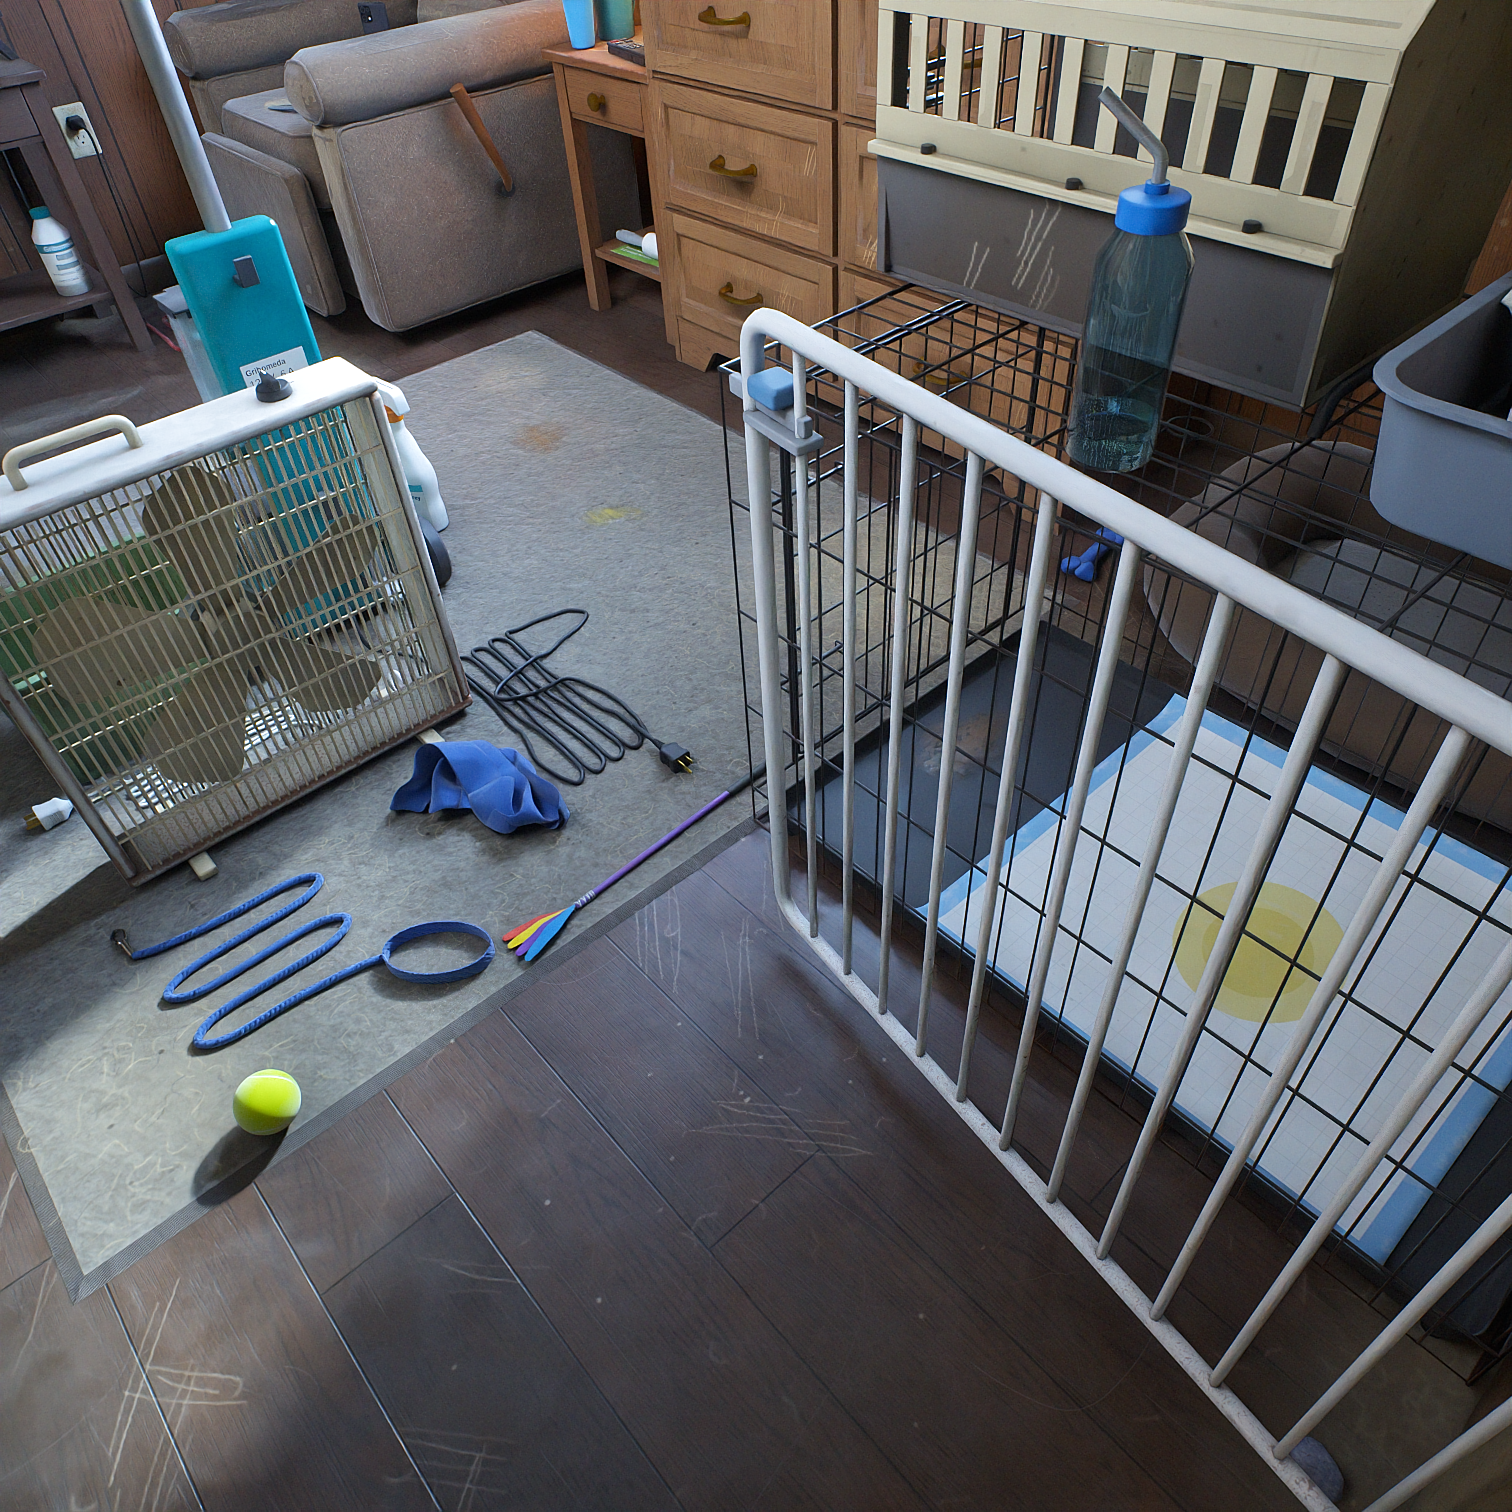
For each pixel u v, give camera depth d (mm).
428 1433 962
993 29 907
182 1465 955
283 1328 1032
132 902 1415
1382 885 547
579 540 1977
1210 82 801
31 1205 1133
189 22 2580
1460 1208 844
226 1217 1113
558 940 1334
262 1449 960
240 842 1481
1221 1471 911
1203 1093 1130
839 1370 981
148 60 1272
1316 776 1423
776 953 1311
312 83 2192
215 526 1251
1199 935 1272
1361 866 1332
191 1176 1140
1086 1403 952
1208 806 1415
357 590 1786
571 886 1395
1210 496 1702
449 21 2348
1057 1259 1040
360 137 2291
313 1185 1132
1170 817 666
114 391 2554
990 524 1953
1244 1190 1077
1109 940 1274
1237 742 1483
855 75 1744
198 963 1328
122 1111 1199
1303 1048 648
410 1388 989
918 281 1113
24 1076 1237
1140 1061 1159
